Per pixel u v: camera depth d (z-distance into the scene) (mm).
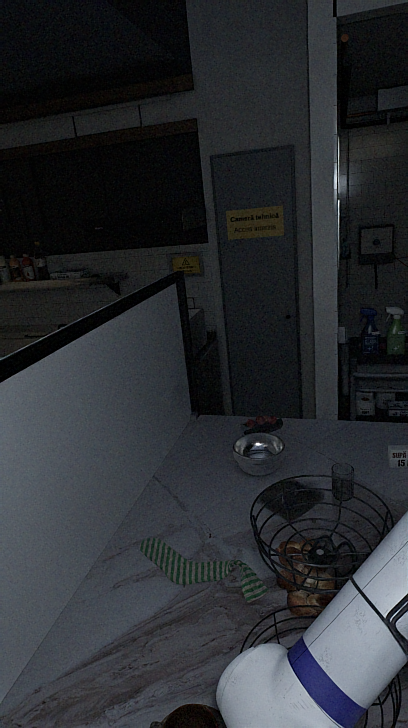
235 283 2971
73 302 3366
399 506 1349
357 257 4317
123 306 1363
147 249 3070
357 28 2156
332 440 1737
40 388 1032
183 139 2760
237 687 485
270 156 2651
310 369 3061
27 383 990
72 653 1006
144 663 967
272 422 1812
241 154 2696
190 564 1207
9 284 3222
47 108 2887
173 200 2905
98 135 2871
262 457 1606
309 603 1027
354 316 4515
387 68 2993
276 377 3125
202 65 2598
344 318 4548
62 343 1060
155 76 2694
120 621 1071
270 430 1840
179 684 917
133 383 1481
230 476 1582
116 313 1308
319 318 2025
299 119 2564
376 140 3944
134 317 1486
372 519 1309
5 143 3059
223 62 2565
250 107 2608
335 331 2026
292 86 2517
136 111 2772
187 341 1916
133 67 2709
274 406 3206
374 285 4364
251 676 486
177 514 1418
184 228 2501
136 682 930
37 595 1025
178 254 3015
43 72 2465
